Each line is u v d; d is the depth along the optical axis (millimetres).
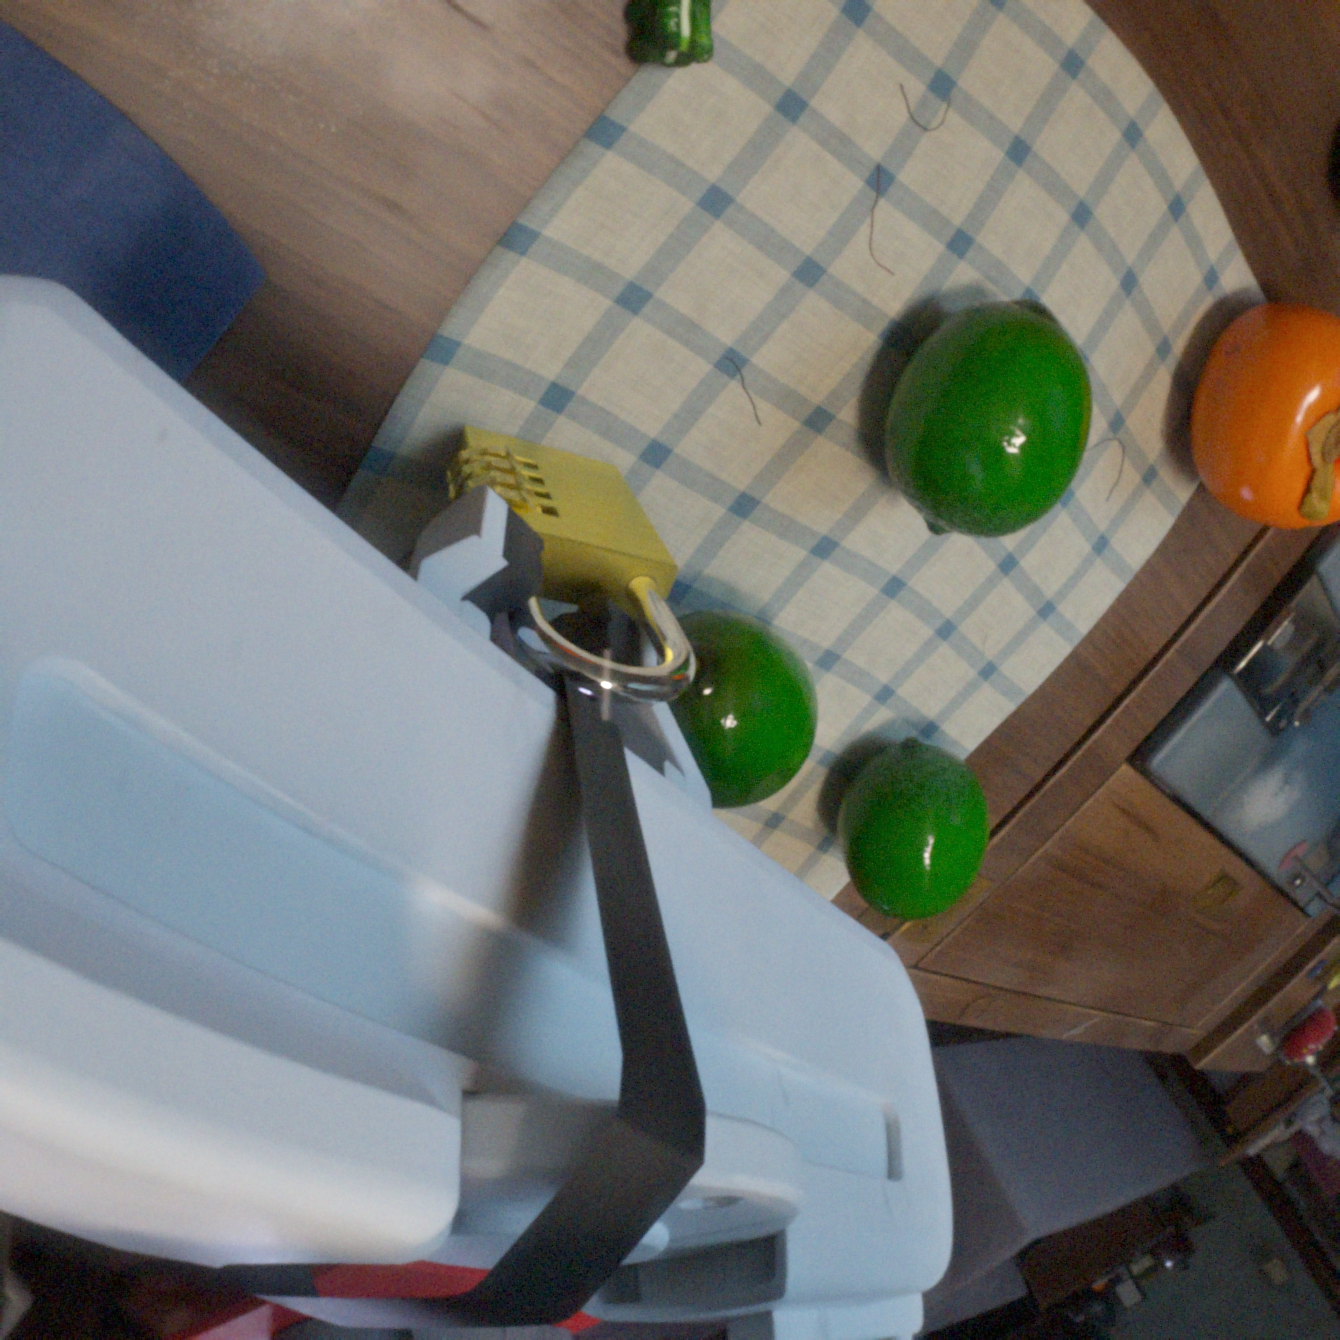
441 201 174
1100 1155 1461
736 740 213
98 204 147
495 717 102
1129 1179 1428
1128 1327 2692
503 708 104
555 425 212
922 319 223
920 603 278
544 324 196
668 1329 3543
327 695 81
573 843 103
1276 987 672
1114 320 239
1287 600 342
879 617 276
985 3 175
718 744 212
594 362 205
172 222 156
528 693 110
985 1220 1332
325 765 77
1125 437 266
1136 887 450
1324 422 218
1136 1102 1640
